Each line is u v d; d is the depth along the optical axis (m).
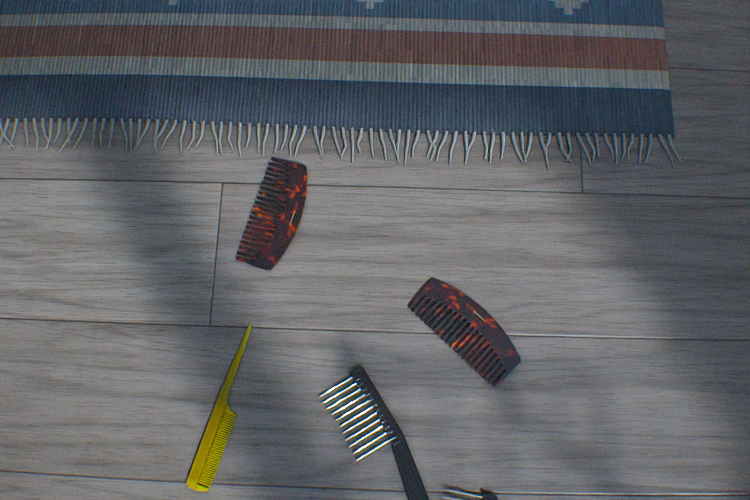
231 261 1.068
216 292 1.056
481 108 1.122
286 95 1.130
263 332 1.041
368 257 1.068
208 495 0.985
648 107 1.122
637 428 1.003
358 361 1.030
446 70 1.139
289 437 1.004
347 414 1.012
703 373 1.022
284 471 0.992
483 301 1.051
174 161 1.108
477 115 1.119
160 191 1.096
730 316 1.042
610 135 1.113
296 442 1.002
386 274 1.062
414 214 1.084
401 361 1.030
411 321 1.044
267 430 1.007
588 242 1.072
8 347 1.037
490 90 1.130
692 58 1.148
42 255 1.072
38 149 1.115
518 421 1.007
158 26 1.163
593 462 0.992
